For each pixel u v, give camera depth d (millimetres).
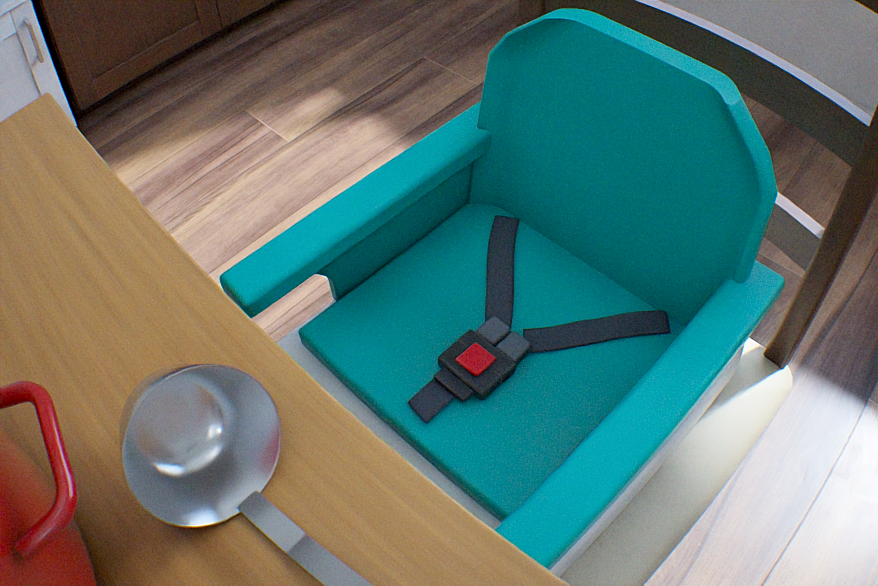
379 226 609
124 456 257
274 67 1888
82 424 331
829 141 564
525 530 396
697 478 586
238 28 2046
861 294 1295
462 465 516
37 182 473
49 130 519
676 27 643
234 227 1462
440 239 687
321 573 276
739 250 524
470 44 1946
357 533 298
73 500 202
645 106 551
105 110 1773
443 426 541
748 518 979
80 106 1648
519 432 536
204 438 324
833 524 948
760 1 1655
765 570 907
